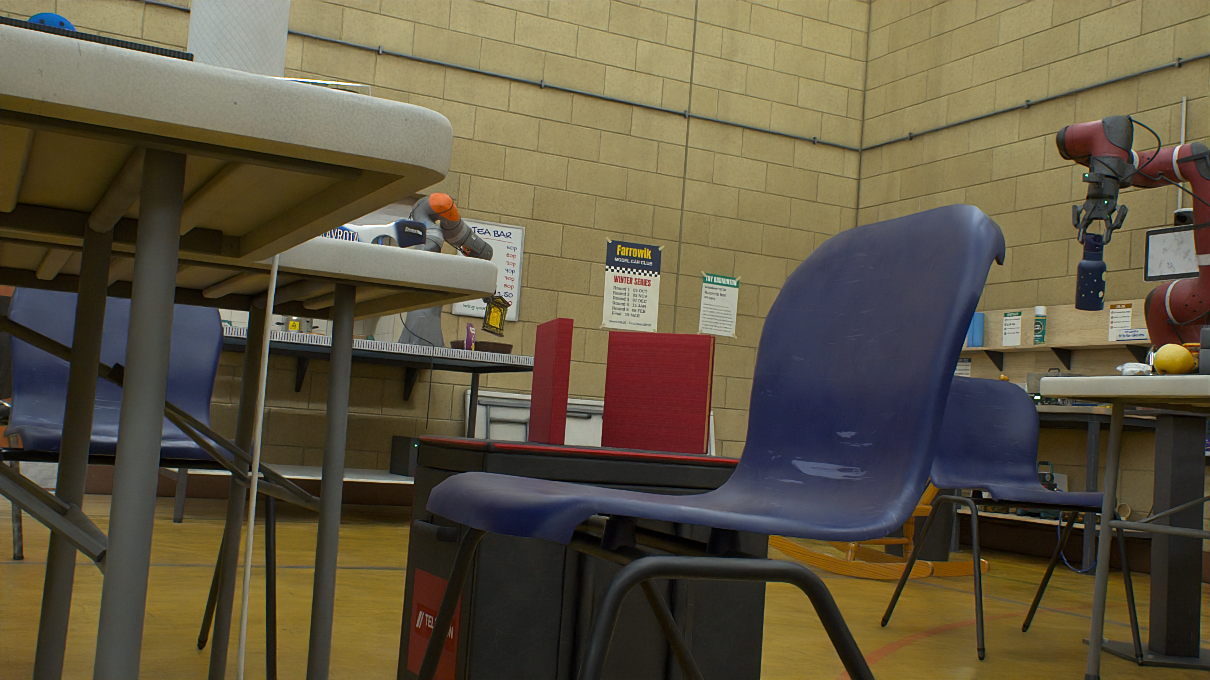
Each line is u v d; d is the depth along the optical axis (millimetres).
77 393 1332
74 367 1333
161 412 862
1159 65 7117
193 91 809
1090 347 7223
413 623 2147
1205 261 3548
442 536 1996
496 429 7992
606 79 8526
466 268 1642
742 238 8971
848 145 9422
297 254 1545
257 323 2164
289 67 7567
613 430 2235
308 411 7542
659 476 2062
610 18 8558
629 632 2021
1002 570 6313
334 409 1628
